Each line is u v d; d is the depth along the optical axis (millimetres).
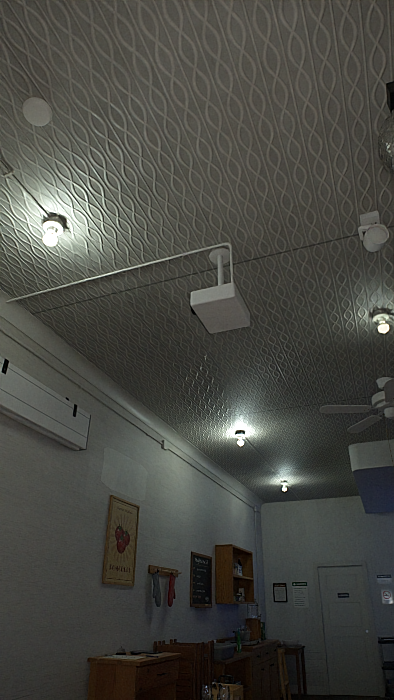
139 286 3046
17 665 2725
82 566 3526
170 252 2754
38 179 2282
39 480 3256
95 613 3560
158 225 2560
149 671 3338
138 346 3738
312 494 8463
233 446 5983
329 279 2960
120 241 2674
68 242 2683
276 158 2166
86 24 1652
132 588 4144
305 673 7395
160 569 4524
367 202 2392
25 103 1898
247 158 2169
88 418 3819
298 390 4451
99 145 2112
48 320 3413
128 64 1784
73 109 1953
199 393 4532
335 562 8139
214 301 2415
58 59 1764
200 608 5491
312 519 8668
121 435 4480
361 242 2657
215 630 5806
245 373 4142
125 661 3248
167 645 4277
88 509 3745
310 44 1708
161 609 4578
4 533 2852
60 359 3747
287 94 1887
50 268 2890
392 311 3266
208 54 1749
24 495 3085
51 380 3600
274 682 6266
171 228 2579
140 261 2827
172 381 4301
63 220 2529
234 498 7611
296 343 3672
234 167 2215
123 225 2561
